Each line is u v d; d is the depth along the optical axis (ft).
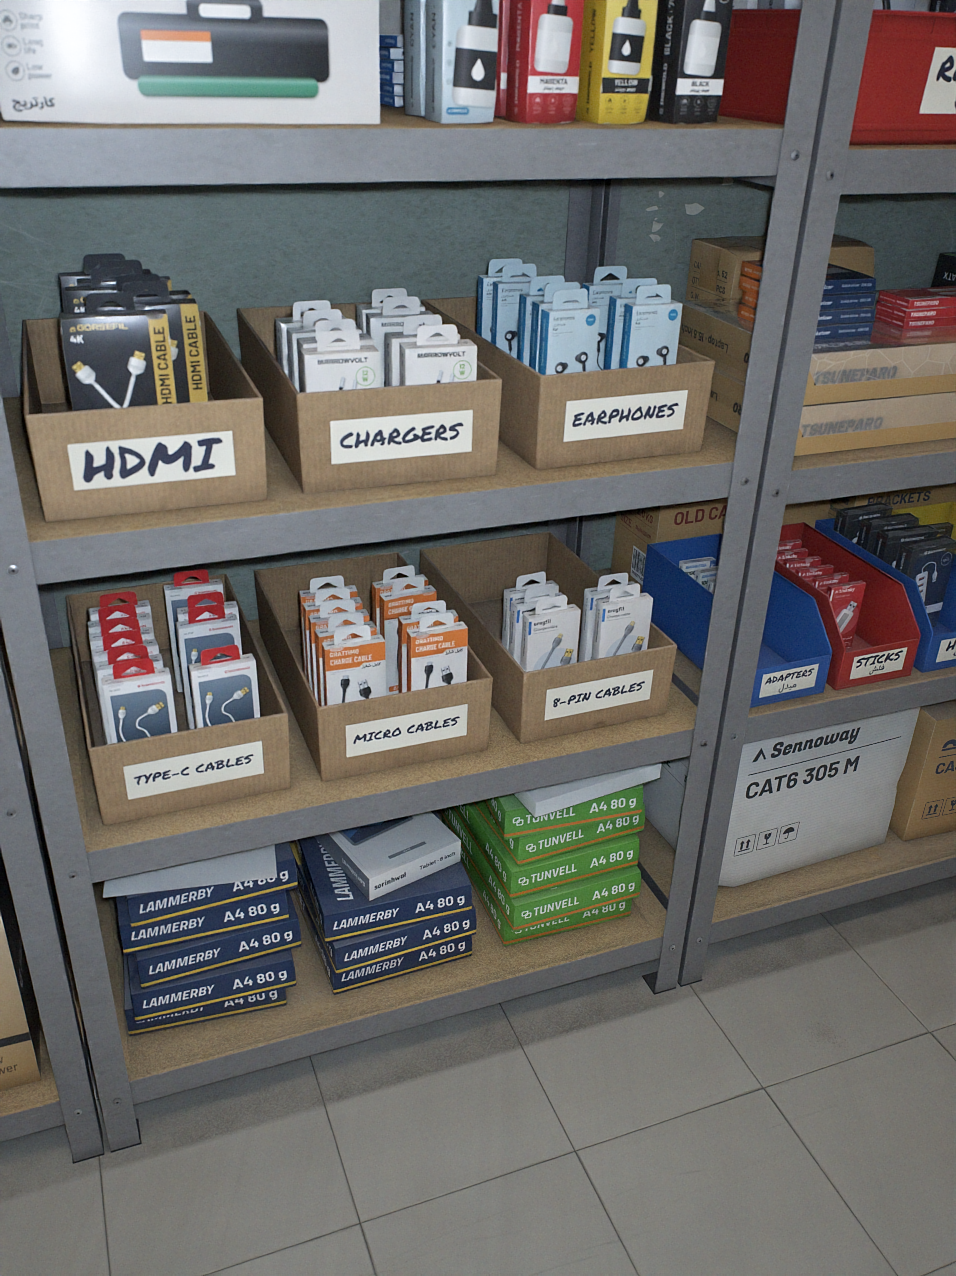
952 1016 5.596
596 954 5.367
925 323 4.768
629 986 5.713
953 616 5.706
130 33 3.027
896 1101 5.137
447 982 5.180
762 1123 5.013
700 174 3.670
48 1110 4.557
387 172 3.306
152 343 3.534
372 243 5.010
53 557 3.485
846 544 5.756
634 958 5.484
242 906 4.669
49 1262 4.360
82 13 2.967
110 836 4.123
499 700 4.886
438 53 3.407
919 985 5.774
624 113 3.661
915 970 5.866
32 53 2.968
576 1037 5.412
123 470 3.573
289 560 5.599
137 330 3.501
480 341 4.419
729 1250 4.483
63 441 3.465
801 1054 5.359
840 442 4.595
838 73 3.667
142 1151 4.798
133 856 4.122
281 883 4.677
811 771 5.610
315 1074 5.183
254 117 3.237
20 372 4.727
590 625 4.889
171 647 4.863
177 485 3.662
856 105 3.894
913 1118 5.058
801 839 5.848
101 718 4.505
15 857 3.929
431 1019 5.150
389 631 4.795
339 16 3.194
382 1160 4.793
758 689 5.003
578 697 4.726
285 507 3.741
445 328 3.905
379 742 4.457
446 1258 4.420
